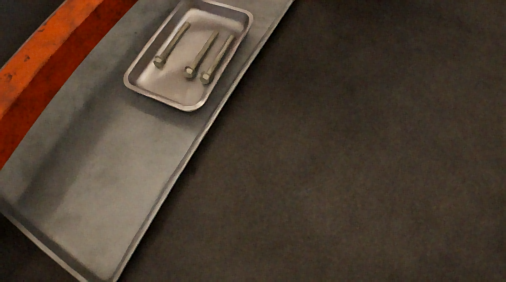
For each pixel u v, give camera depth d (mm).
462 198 395
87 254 365
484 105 459
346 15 534
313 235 381
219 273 363
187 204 398
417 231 379
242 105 456
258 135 437
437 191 400
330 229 384
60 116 448
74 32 333
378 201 397
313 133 438
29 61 314
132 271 362
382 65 488
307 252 372
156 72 458
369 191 403
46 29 334
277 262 368
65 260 343
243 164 420
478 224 379
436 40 515
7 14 561
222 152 427
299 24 522
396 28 524
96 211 388
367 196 400
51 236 371
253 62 488
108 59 491
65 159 418
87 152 423
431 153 424
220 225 387
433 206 392
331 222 387
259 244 377
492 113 453
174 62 465
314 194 402
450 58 499
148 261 367
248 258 370
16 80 303
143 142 429
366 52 498
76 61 360
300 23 523
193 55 470
